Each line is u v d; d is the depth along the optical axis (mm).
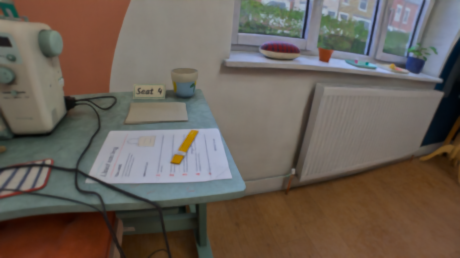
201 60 962
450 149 1690
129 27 808
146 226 852
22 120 446
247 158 1286
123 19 786
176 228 904
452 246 1062
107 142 506
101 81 866
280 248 1065
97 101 728
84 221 483
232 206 1316
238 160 1273
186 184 415
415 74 1477
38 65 428
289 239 1119
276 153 1334
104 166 426
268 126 1227
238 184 429
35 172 367
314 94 1180
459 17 1359
